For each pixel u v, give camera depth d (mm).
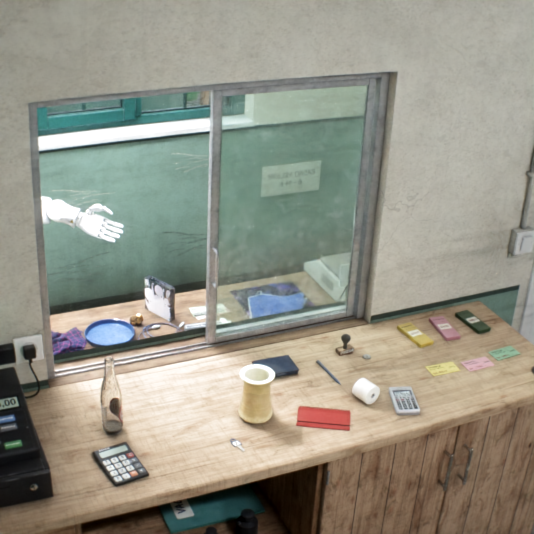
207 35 2369
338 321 3086
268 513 2871
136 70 2329
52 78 2239
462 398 2722
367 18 2550
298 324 3025
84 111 4436
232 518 2833
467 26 2710
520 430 2835
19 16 2128
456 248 3108
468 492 2866
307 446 2485
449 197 2989
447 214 3019
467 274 3188
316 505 2597
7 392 2314
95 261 4711
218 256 2726
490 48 2785
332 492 2573
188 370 2781
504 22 2762
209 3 2329
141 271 4860
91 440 2448
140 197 4657
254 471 2379
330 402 2674
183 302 3284
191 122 4655
